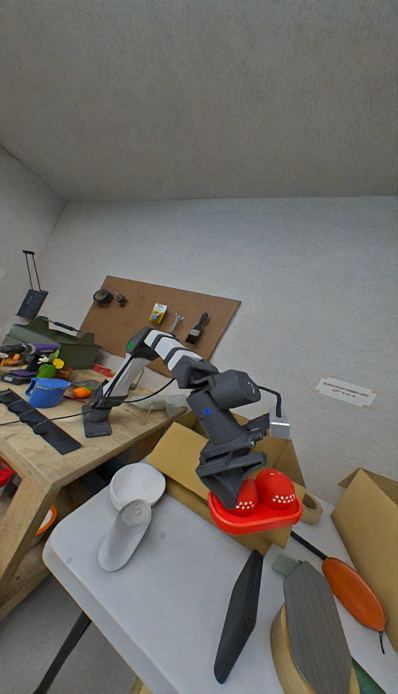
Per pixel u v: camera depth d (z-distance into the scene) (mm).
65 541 342
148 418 700
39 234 1492
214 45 520
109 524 391
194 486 438
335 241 812
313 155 707
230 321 921
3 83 785
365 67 482
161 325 1024
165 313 1026
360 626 348
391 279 725
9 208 1299
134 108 731
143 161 954
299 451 747
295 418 768
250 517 248
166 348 402
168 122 744
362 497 539
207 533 435
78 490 821
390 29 423
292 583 348
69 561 317
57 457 404
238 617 258
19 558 430
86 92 726
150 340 455
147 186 1116
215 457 264
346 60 480
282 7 435
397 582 372
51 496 419
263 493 270
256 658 274
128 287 1145
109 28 547
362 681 265
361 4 405
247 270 929
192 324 961
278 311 851
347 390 722
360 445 686
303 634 285
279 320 844
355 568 457
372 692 258
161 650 256
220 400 256
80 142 955
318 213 853
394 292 716
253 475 431
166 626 278
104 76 661
